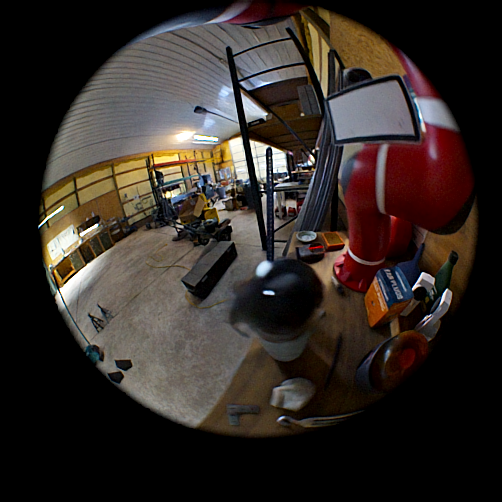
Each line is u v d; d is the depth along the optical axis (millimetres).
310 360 147
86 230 2123
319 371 115
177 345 664
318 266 419
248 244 2292
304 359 154
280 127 1533
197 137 6869
